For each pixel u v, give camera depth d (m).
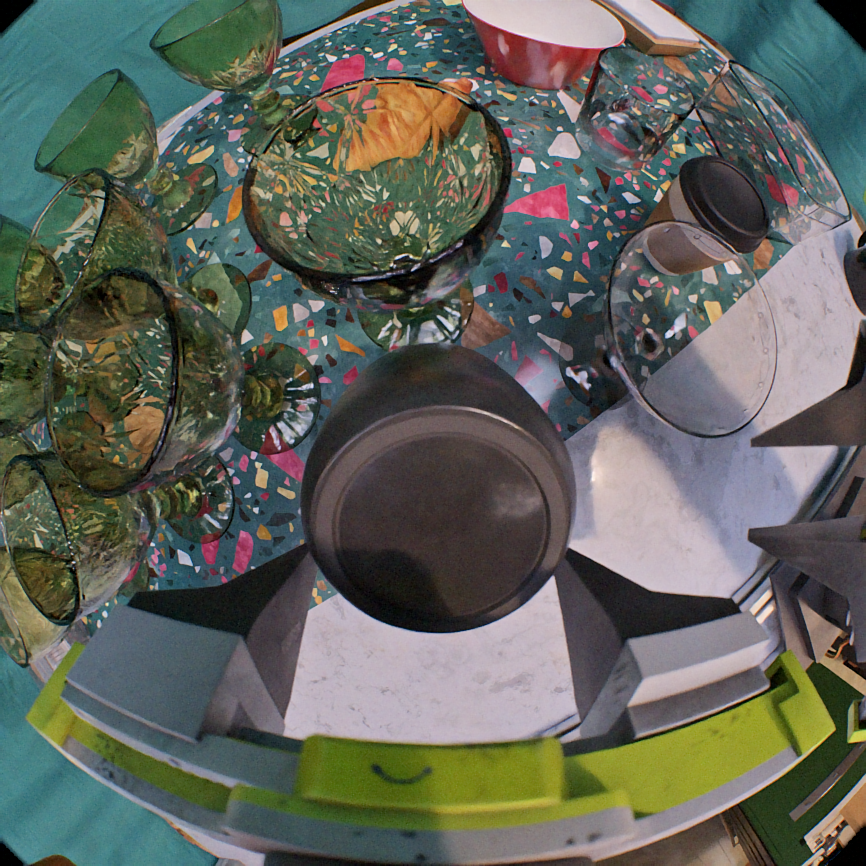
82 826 0.165
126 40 0.126
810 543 0.071
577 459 0.266
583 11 0.181
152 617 0.070
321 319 0.271
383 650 0.281
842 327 0.239
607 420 0.264
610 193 0.253
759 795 0.511
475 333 0.265
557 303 0.260
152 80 0.202
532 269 0.260
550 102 0.251
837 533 0.067
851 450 0.238
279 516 0.279
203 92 0.262
